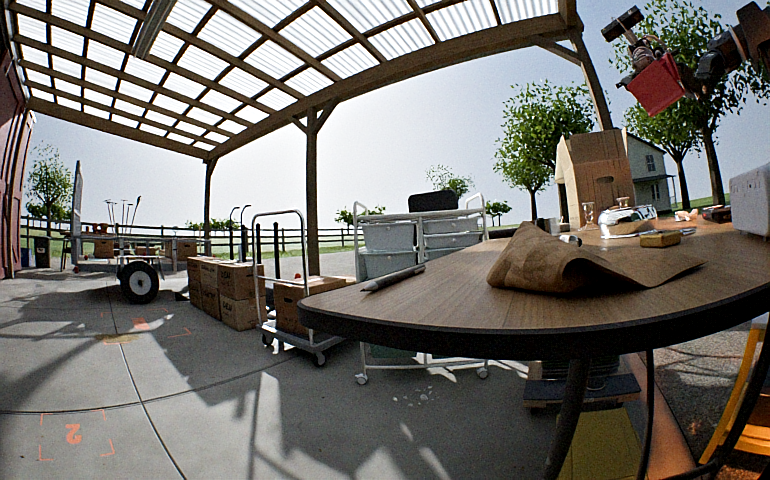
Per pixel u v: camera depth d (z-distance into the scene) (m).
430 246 1.250
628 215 0.349
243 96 3.112
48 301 1.209
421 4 1.929
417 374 1.234
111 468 0.223
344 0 1.893
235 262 2.297
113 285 2.611
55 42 1.192
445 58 2.185
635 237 0.326
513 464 0.479
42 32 0.940
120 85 2.409
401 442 0.698
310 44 2.413
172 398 0.774
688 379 0.399
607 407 0.560
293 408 0.913
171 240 2.685
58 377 0.455
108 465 0.227
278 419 0.816
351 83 2.722
